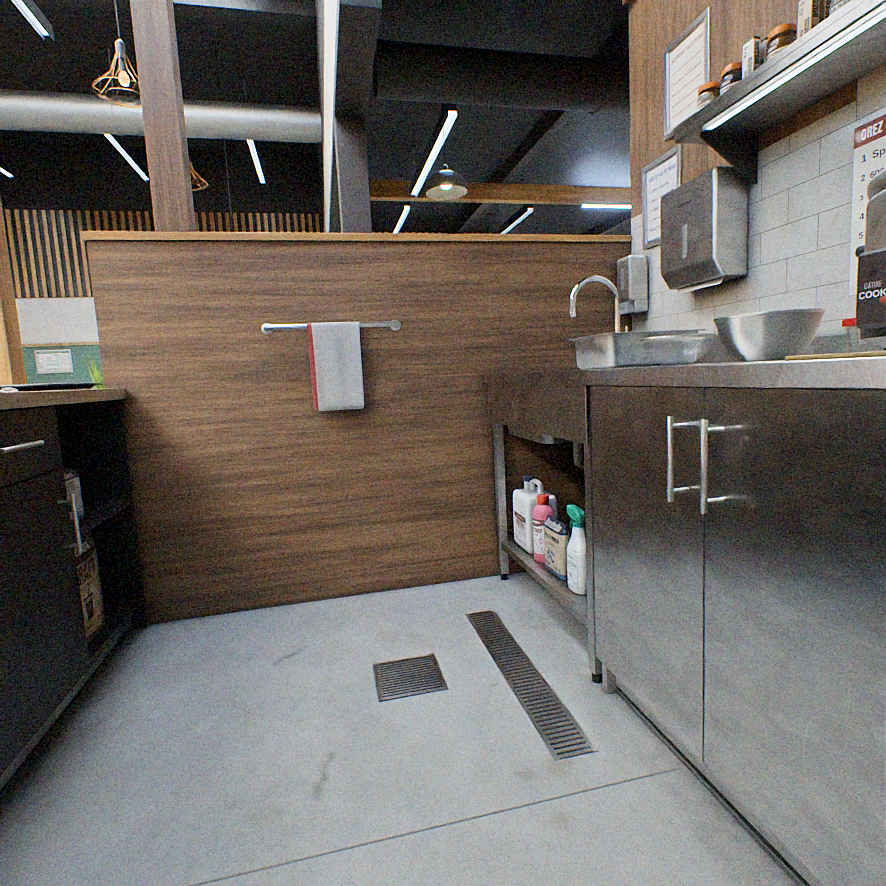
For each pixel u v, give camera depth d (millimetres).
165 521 2032
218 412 2035
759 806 918
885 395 660
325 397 2052
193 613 2089
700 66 1861
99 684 1650
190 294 1972
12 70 5659
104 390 1763
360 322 2062
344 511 2182
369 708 1459
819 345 1481
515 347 2277
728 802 1066
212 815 1122
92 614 1687
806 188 1502
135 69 5755
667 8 2005
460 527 2303
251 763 1270
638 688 1270
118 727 1433
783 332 1168
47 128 5128
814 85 1363
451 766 1227
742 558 913
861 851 738
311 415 2114
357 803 1134
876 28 1137
